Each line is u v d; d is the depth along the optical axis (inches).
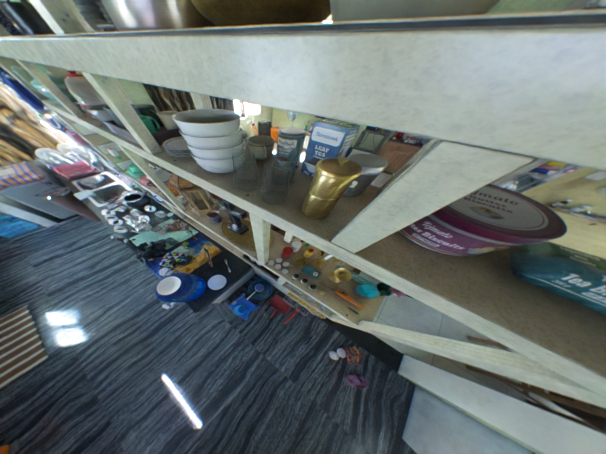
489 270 9.88
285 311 68.36
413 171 4.93
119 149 53.85
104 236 93.26
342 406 50.30
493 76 2.99
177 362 56.42
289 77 4.90
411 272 9.66
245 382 53.42
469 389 39.09
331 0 5.37
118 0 8.12
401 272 9.64
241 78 5.80
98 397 50.31
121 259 83.39
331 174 8.27
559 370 7.88
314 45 4.05
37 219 89.47
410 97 3.79
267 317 66.74
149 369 55.01
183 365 55.93
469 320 8.93
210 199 46.14
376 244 11.04
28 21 20.78
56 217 100.21
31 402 49.27
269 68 5.03
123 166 57.94
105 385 52.14
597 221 61.78
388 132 132.59
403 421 48.53
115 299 70.05
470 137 3.73
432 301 9.56
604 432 39.94
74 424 46.60
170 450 43.99
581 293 7.81
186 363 56.30
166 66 7.41
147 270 79.59
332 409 49.82
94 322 64.00
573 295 8.08
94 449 43.79
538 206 9.34
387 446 45.33
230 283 46.68
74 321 64.07
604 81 2.49
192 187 34.75
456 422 40.61
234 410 49.19
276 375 54.77
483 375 56.09
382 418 48.83
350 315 28.69
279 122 188.99
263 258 29.84
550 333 7.65
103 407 48.94
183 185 33.62
